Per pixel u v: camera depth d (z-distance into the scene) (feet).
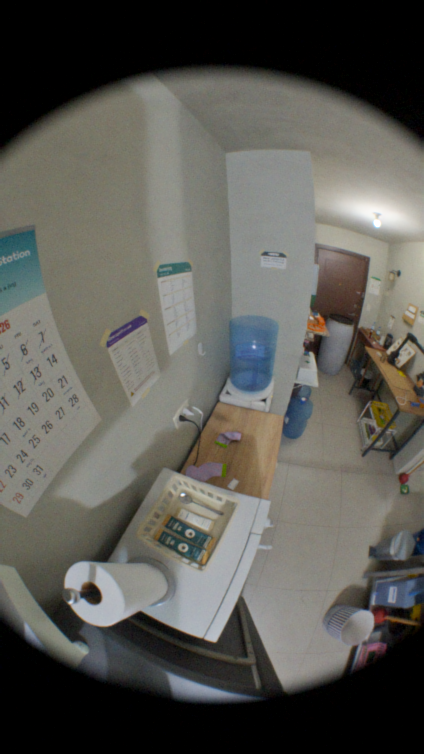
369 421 5.667
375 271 5.803
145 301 1.393
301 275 2.818
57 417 0.808
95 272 0.850
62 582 0.485
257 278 3.180
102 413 1.191
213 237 2.199
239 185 1.980
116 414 1.338
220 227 2.312
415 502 2.715
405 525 2.315
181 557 0.940
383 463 4.413
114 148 0.348
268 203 2.102
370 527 2.858
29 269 0.433
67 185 0.331
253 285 3.300
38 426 0.675
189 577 0.840
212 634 0.399
